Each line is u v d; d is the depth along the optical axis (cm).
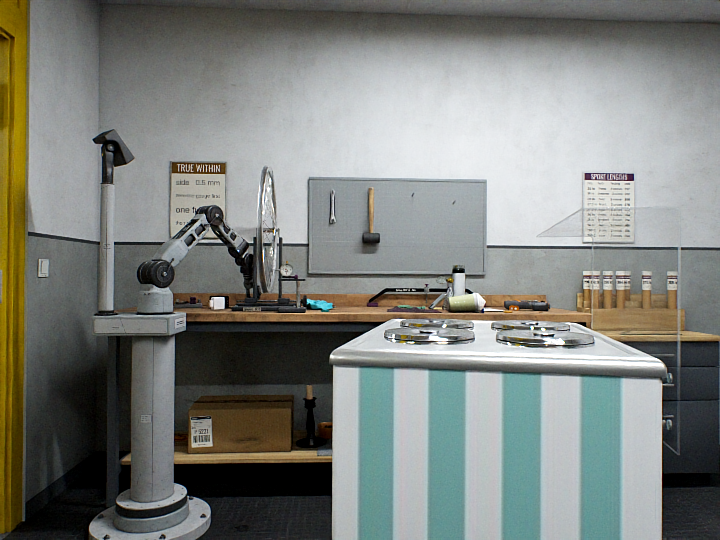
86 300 295.1
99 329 218.5
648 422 112.3
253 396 295.8
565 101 323.3
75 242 282.1
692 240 327.1
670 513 249.7
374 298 311.0
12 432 228.5
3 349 226.6
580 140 323.7
